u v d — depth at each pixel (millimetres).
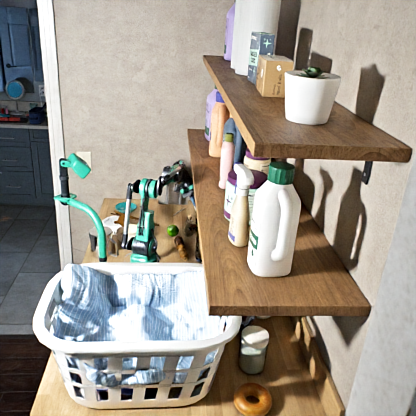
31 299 3150
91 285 1228
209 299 961
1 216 4278
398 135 880
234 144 1644
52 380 1239
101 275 1307
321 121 949
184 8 2026
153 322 1266
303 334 1397
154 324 1266
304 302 972
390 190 907
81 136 2237
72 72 2106
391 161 833
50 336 1028
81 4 1988
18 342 2756
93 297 1227
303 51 1523
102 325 1258
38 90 4528
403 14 873
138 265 1324
